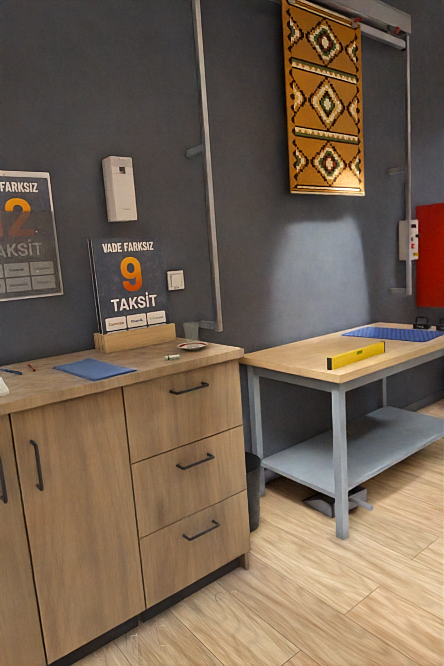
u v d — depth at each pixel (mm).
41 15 1674
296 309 2613
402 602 1635
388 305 3161
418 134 3218
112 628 1553
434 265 3225
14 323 1707
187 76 2064
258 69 2307
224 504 1739
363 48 2785
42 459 1309
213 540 1720
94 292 1794
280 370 2111
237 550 1799
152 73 1960
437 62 3295
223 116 2201
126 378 1421
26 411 1272
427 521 2101
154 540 1561
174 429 1574
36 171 1710
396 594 1675
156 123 1991
